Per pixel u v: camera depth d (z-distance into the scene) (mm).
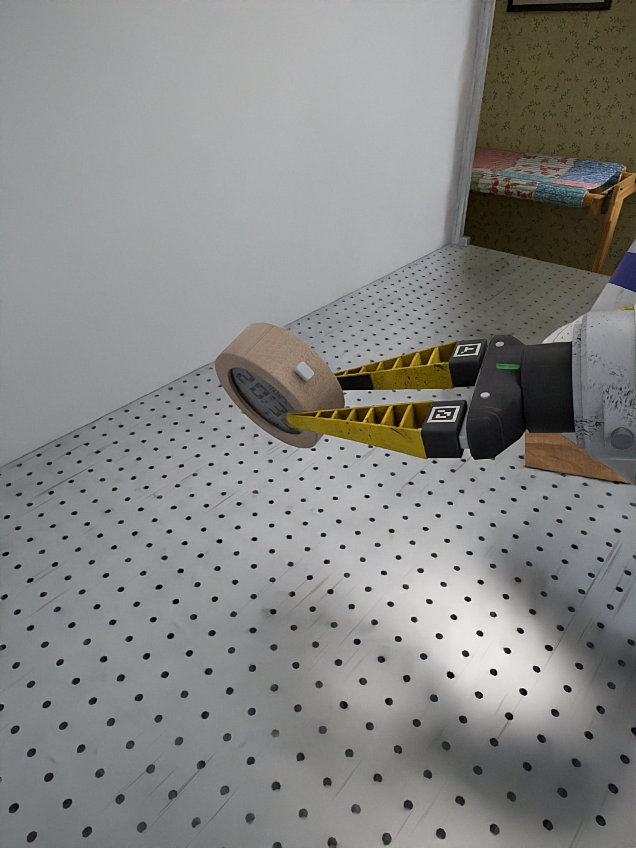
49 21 541
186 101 679
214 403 782
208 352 862
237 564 550
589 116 2381
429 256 1249
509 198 2751
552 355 350
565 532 579
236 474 659
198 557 563
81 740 418
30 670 464
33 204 592
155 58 632
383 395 793
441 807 380
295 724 425
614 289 456
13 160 562
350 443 704
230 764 403
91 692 448
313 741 415
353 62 864
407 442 368
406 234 1160
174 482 649
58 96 572
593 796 384
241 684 451
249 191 805
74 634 490
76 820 376
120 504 621
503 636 483
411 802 383
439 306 1034
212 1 657
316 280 995
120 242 683
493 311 1013
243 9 691
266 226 855
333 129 886
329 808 380
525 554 556
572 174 2294
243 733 420
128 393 777
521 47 2428
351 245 1033
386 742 414
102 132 618
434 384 433
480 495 625
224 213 786
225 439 715
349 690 446
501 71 2521
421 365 429
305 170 873
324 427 416
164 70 645
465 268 1187
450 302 1047
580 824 371
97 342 711
